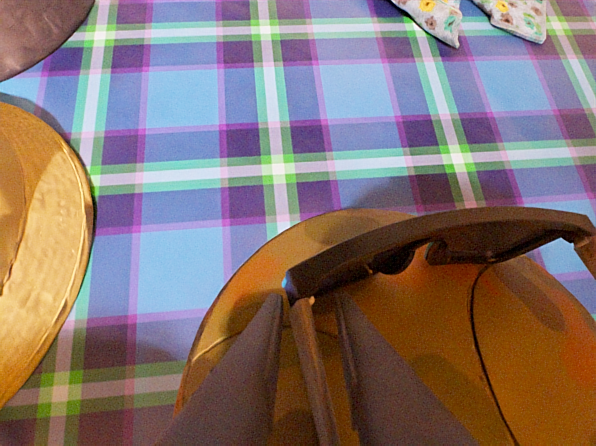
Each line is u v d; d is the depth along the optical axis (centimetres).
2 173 21.4
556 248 28.0
